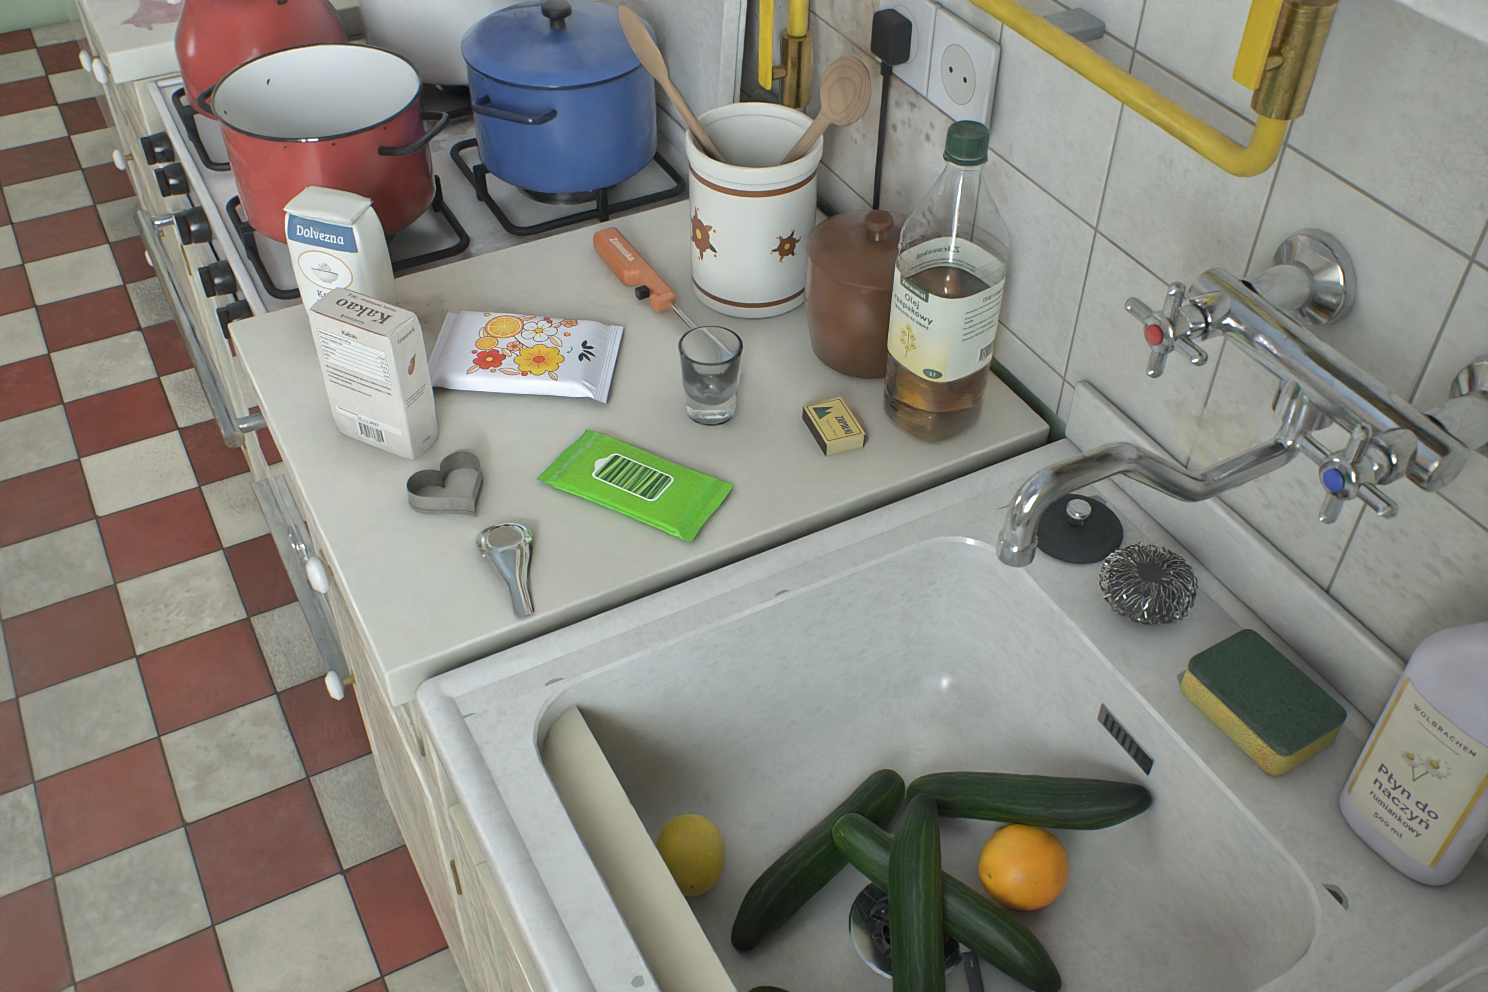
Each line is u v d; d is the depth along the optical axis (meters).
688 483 1.145
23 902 1.820
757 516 1.132
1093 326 1.143
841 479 1.165
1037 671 1.118
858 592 1.117
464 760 0.953
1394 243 0.852
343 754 1.998
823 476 1.168
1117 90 0.951
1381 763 0.880
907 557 1.122
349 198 1.217
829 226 1.238
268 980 1.746
